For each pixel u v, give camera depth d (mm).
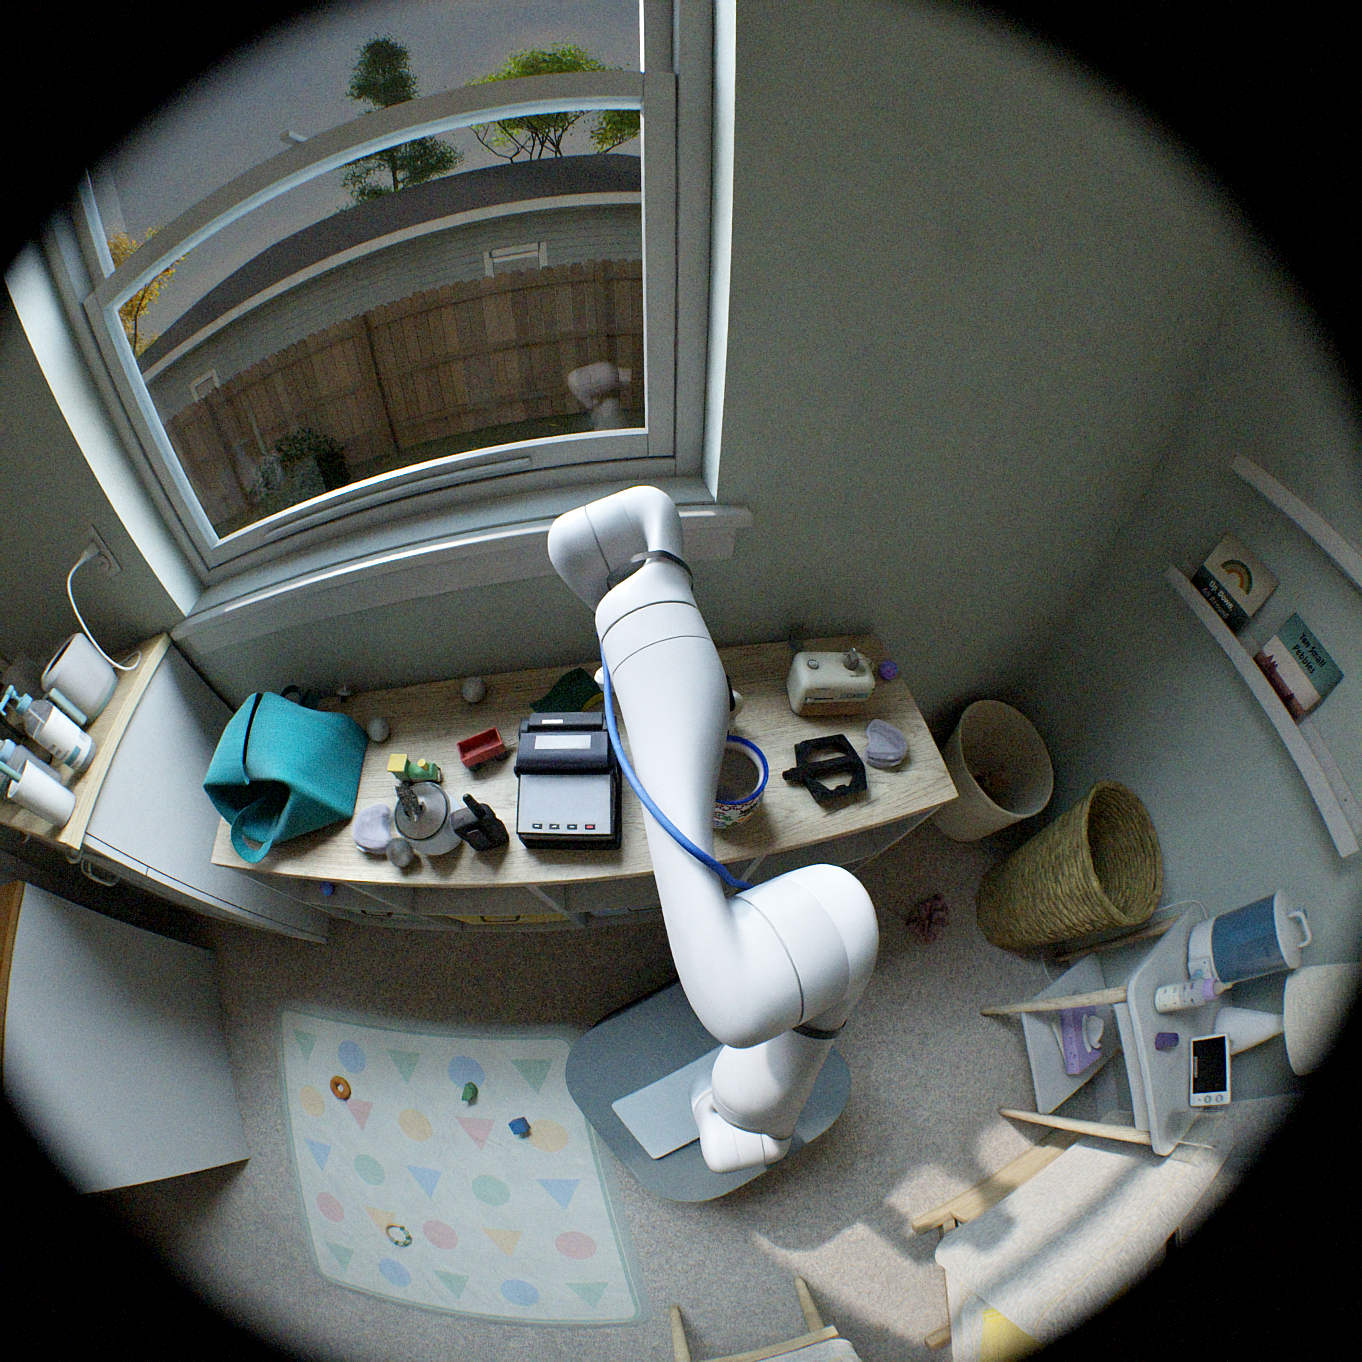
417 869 525
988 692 1147
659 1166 439
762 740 660
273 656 618
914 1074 681
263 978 771
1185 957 292
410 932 971
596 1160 592
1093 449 456
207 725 591
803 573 685
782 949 177
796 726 675
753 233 270
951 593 761
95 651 327
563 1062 776
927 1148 515
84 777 257
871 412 459
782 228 262
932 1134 541
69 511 211
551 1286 296
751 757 546
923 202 202
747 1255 376
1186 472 370
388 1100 625
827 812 583
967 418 452
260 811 515
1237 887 266
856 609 769
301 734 516
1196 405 272
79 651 281
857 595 739
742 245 283
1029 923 718
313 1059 645
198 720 564
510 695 716
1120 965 562
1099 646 785
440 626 659
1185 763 486
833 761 607
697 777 225
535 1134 631
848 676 627
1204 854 387
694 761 228
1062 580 759
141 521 335
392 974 882
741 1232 432
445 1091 679
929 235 238
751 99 129
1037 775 981
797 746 639
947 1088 627
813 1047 216
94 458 200
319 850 523
